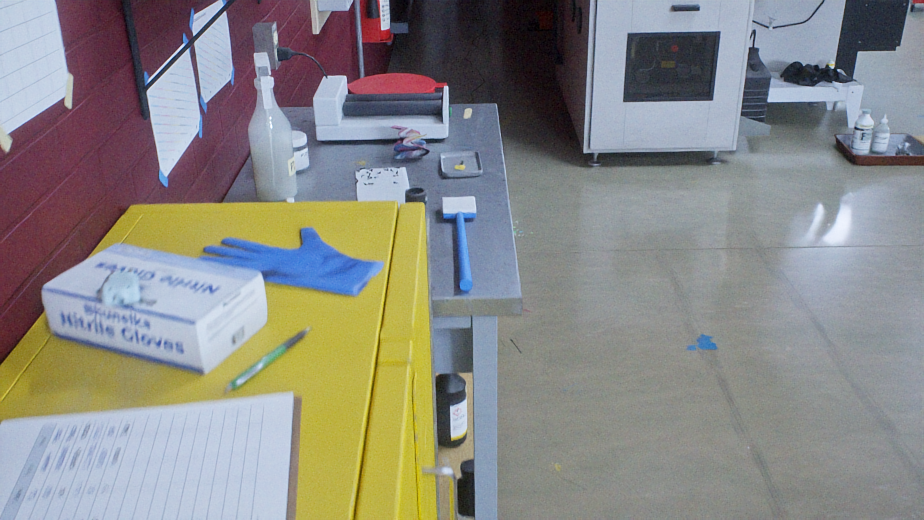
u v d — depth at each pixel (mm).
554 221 3927
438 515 1645
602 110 4320
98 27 1269
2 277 994
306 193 1914
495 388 1635
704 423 2644
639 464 2486
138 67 1399
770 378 2843
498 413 2703
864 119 4496
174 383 940
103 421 872
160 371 961
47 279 1101
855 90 4874
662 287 3382
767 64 5176
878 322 3133
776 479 2423
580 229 3850
